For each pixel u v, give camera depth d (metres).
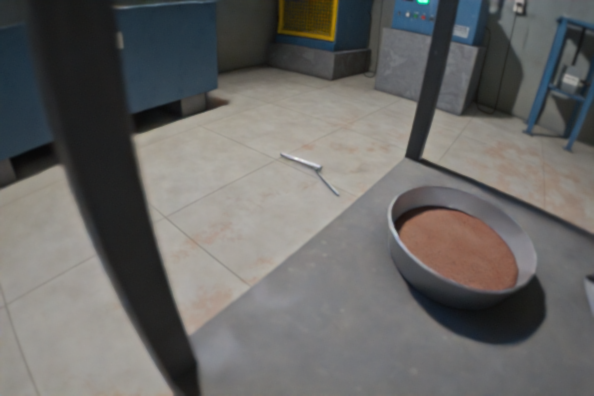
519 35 1.619
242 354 0.331
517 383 0.288
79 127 0.136
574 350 0.313
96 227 0.165
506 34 1.673
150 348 0.247
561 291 0.403
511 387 0.285
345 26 2.019
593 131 1.516
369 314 0.384
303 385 0.303
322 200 0.904
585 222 0.862
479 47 1.542
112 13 0.124
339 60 2.066
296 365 0.323
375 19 2.241
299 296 0.406
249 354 0.332
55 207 0.803
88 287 0.589
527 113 1.791
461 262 0.435
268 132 1.290
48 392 0.392
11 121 0.808
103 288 0.592
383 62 1.871
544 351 0.319
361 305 0.396
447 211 0.541
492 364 0.313
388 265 0.458
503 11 1.618
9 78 0.751
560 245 0.498
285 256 0.712
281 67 2.331
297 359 0.330
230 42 2.121
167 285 0.232
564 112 1.612
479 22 1.465
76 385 0.414
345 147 1.208
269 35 2.377
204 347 0.335
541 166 1.217
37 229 0.718
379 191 0.629
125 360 0.469
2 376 0.391
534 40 1.567
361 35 2.231
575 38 1.386
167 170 1.003
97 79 0.133
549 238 0.516
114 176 0.163
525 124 1.746
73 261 0.643
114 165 0.160
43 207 0.798
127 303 0.207
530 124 1.550
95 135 0.144
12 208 0.781
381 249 0.487
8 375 0.396
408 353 0.335
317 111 1.542
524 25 1.569
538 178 1.113
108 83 0.138
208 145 1.167
